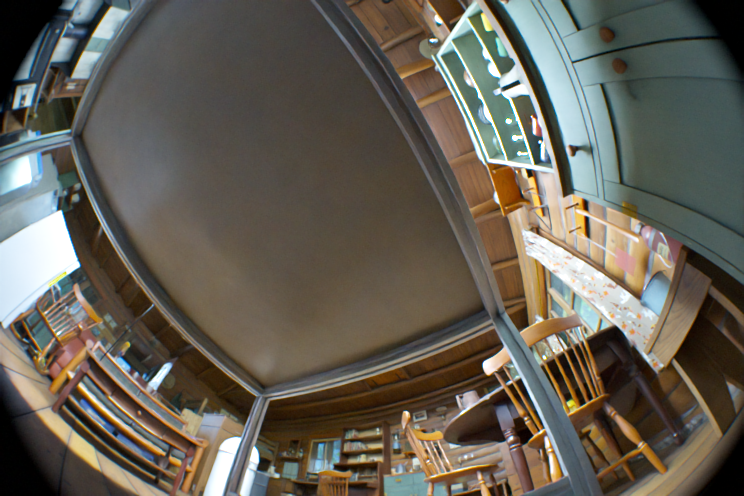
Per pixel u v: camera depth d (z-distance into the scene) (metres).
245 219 0.535
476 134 1.257
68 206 1.452
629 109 0.216
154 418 0.691
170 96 0.364
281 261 0.590
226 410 3.727
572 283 1.055
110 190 0.458
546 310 1.801
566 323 0.792
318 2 0.272
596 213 0.777
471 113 1.162
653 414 0.438
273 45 0.346
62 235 0.562
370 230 0.553
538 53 0.348
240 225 0.542
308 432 3.735
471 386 3.231
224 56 0.341
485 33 0.598
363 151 0.470
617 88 0.214
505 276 2.514
